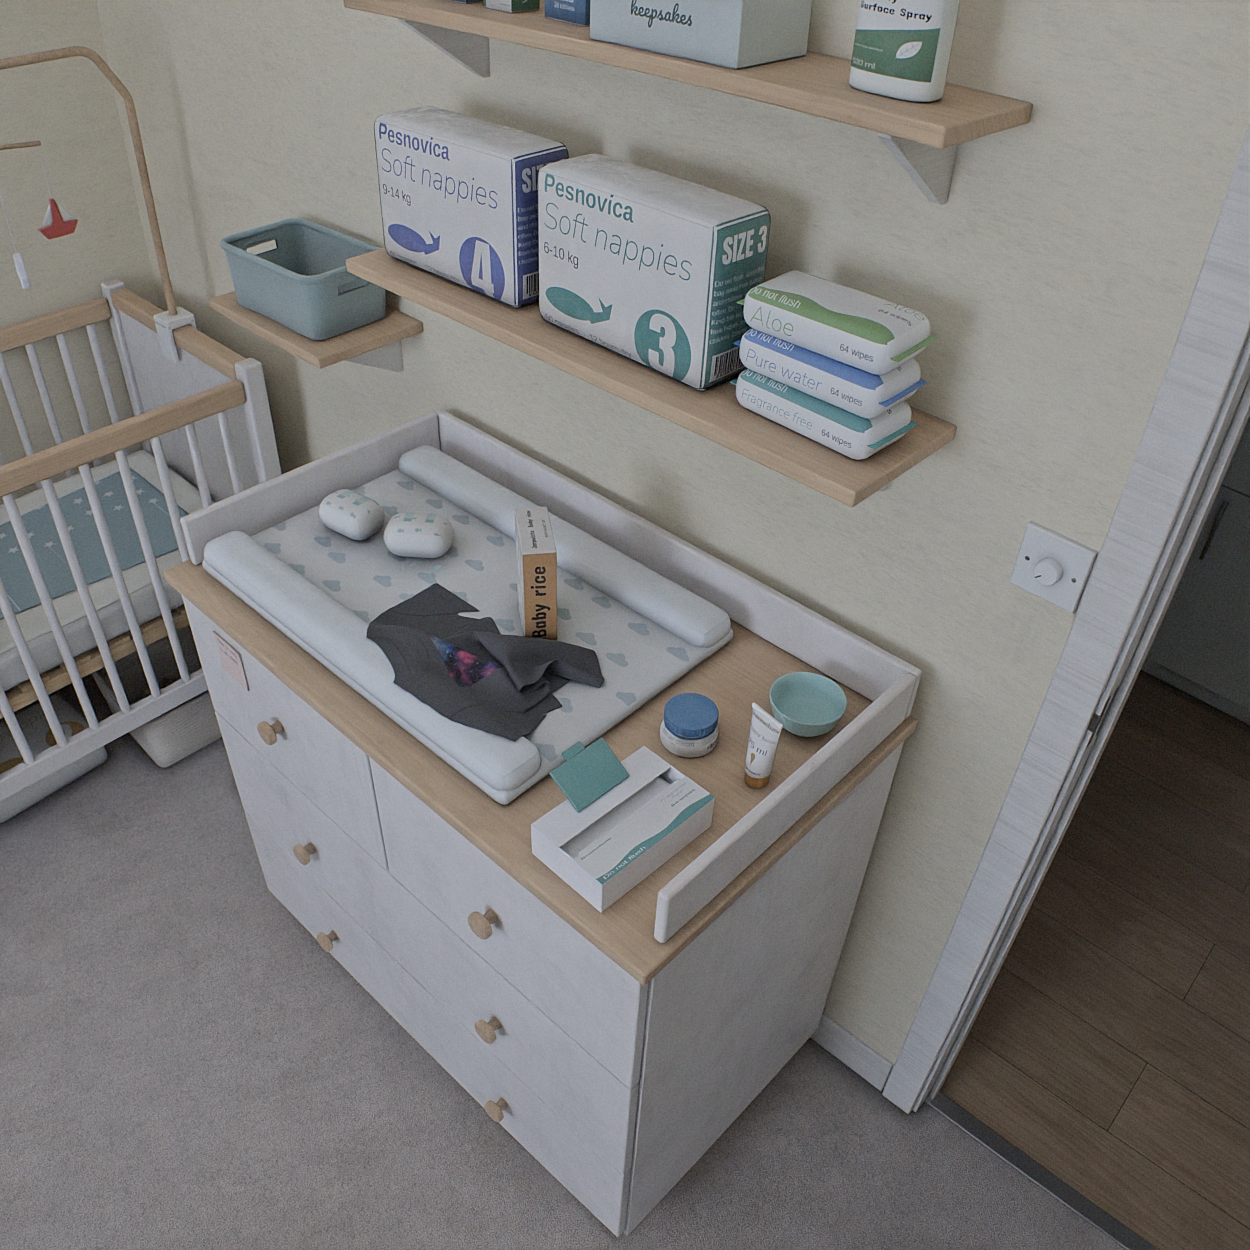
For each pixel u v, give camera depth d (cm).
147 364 249.7
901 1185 183.2
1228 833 249.9
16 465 187.1
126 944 214.1
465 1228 174.8
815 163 120.6
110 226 243.1
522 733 133.7
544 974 135.1
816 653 151.4
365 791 149.2
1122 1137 190.5
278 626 153.0
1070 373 111.2
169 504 215.5
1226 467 109.6
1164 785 261.7
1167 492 108.2
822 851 145.0
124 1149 181.2
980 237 111.2
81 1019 200.2
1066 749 132.0
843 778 136.9
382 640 145.0
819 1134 190.3
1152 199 97.4
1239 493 249.5
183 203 229.2
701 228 114.2
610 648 150.8
